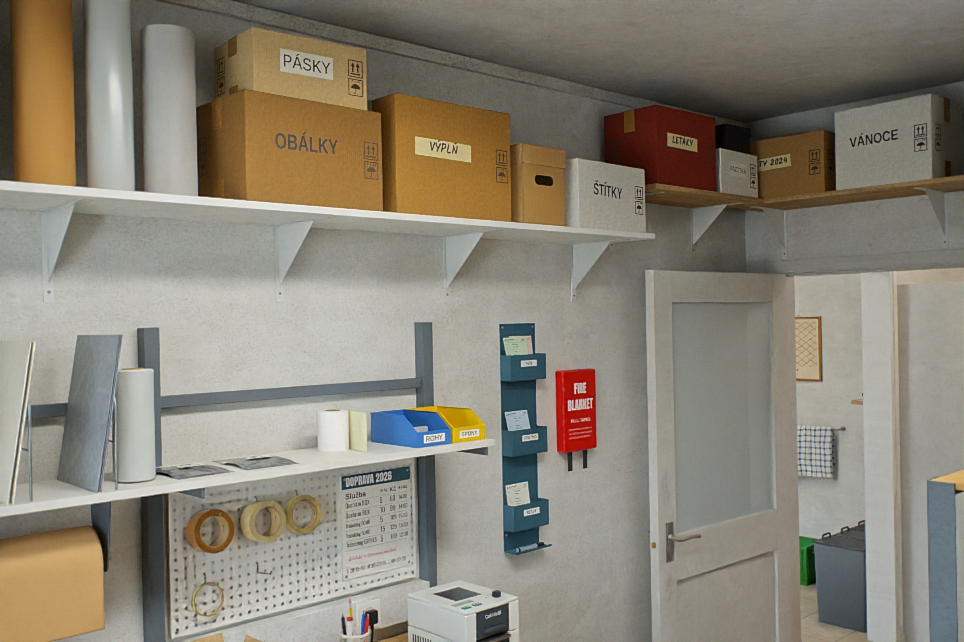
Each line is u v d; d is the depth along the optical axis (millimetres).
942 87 3543
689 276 3582
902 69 3303
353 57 2400
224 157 2242
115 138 2049
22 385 1846
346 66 2386
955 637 1201
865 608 5384
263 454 2462
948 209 3534
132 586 2280
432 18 2650
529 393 3223
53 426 2159
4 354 1959
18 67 1941
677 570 3515
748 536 3821
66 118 1975
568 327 3365
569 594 3353
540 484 3258
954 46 3030
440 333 2956
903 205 3657
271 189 2216
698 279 3619
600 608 3468
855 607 5422
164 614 2290
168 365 2348
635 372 3625
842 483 6458
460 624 2495
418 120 2528
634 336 3623
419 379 2858
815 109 3918
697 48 2996
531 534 3222
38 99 1938
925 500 5129
